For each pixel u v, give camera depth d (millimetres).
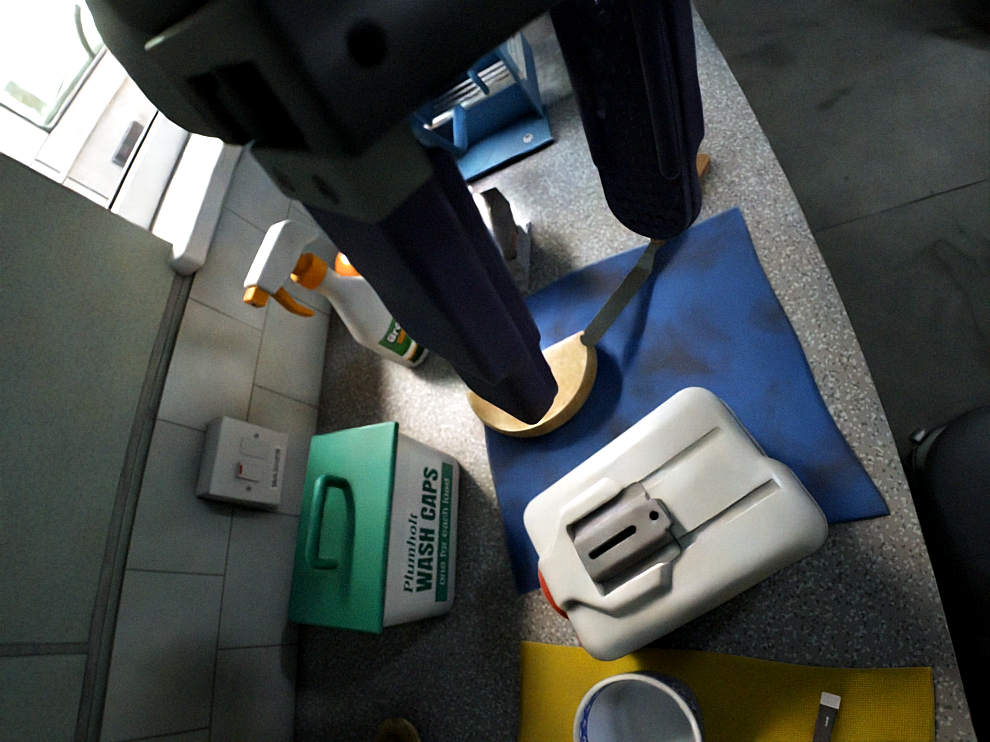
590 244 519
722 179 462
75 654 351
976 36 1178
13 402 361
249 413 563
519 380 104
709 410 293
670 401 312
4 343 363
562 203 561
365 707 460
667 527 280
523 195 600
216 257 573
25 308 383
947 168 1125
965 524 710
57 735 321
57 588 355
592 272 503
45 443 376
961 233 1063
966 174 1094
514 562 435
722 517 272
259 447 525
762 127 1472
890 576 289
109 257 462
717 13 1748
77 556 375
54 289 409
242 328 584
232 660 461
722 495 273
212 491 465
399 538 397
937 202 1117
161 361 491
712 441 287
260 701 472
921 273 1091
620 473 314
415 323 99
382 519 388
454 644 437
